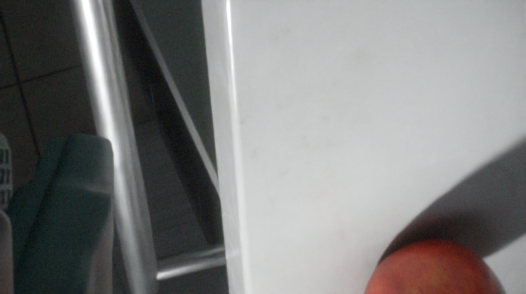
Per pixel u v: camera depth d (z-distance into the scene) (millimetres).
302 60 437
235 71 429
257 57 427
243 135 456
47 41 1635
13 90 1679
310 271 542
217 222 1122
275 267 530
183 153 1174
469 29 458
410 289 525
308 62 439
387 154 498
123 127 513
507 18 461
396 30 443
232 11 406
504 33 467
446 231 559
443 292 519
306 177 490
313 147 477
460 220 556
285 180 486
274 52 428
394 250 555
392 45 449
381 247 549
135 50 1261
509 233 581
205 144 686
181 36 739
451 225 557
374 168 502
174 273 606
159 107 1203
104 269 199
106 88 492
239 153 464
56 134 1774
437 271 525
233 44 418
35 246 187
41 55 1650
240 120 449
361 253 547
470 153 519
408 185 520
